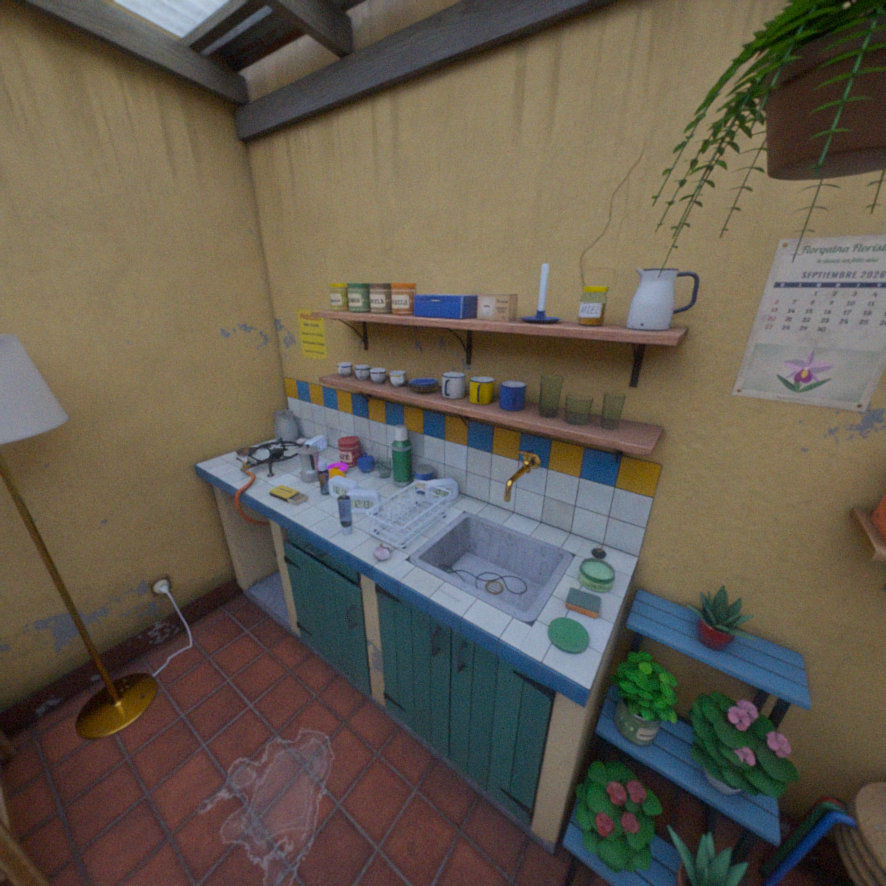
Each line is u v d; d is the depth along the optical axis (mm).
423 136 1272
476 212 1246
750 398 976
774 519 1025
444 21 1088
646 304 917
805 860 1253
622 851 967
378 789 1422
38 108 1270
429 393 1440
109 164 1437
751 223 876
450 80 1167
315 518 1478
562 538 1371
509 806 1284
